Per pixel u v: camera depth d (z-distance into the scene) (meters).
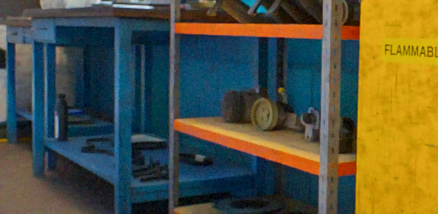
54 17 3.606
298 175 3.019
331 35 1.864
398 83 1.738
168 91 4.153
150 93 4.173
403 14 1.718
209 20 2.904
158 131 4.283
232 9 2.669
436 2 1.624
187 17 2.807
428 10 1.646
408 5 1.702
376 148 1.813
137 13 2.683
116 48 2.700
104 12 2.710
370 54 1.825
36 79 3.781
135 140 3.898
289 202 2.913
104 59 5.080
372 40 1.817
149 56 4.153
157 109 4.290
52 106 3.990
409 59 1.703
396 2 1.738
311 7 2.238
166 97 4.173
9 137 4.848
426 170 1.664
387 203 1.782
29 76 5.085
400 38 1.728
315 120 2.237
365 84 1.844
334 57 1.876
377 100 1.806
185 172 3.065
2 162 4.193
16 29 4.555
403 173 1.730
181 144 3.810
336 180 1.909
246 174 3.062
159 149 3.631
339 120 2.072
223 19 2.904
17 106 5.050
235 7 2.555
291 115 2.481
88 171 4.006
